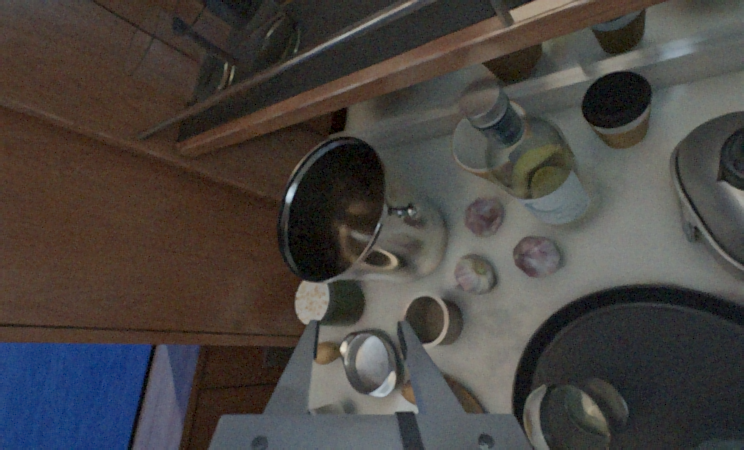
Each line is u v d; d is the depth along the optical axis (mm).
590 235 489
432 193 657
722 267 393
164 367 1520
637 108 396
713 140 303
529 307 514
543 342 483
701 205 328
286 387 198
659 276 435
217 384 1456
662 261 436
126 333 522
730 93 435
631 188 473
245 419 151
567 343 471
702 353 393
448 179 644
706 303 393
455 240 608
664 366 409
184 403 1368
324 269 563
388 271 522
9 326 432
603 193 491
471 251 586
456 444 146
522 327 513
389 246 477
